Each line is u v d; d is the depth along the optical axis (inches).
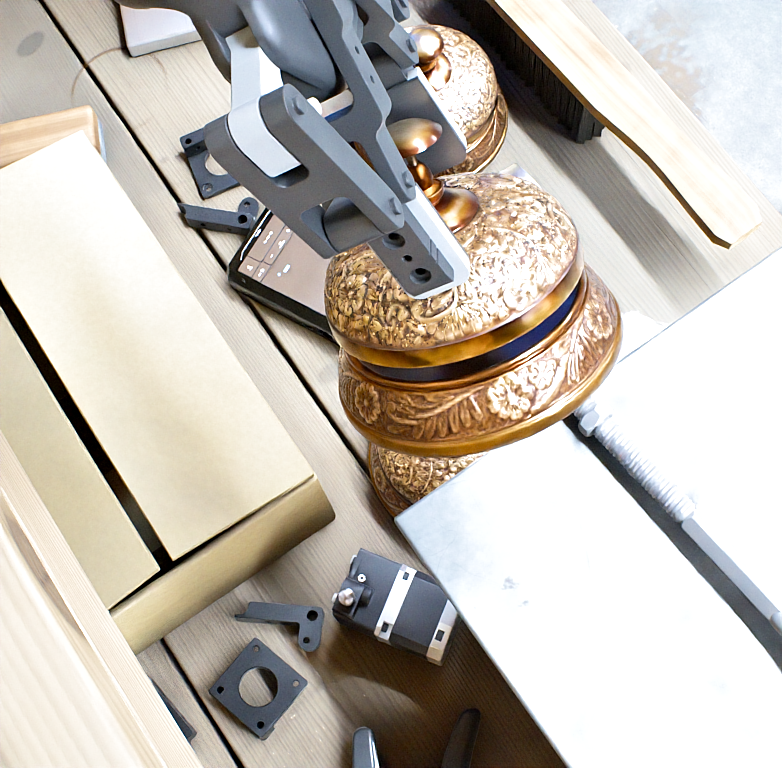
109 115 33.50
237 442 25.91
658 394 23.20
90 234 27.54
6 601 11.77
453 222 16.00
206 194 32.38
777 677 21.49
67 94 33.80
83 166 28.25
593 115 30.28
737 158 69.33
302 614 28.56
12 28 34.60
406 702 28.31
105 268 27.23
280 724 28.31
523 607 22.13
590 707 21.53
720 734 21.25
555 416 16.12
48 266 27.08
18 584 11.82
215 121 12.04
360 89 13.26
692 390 23.19
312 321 30.40
